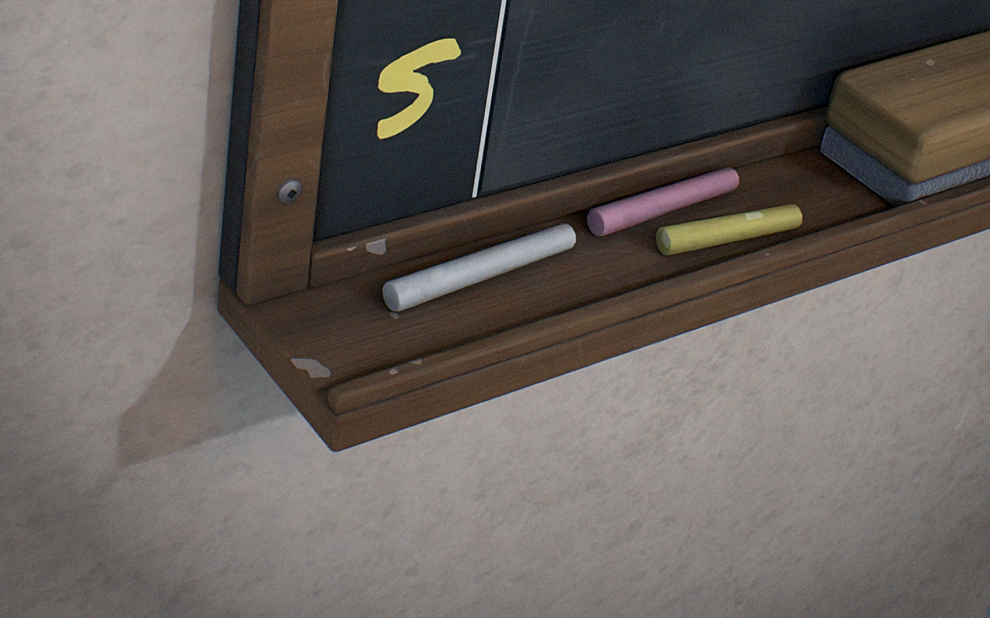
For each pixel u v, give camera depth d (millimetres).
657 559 791
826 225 639
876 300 800
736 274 595
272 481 624
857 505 874
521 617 750
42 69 495
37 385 544
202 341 575
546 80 593
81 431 563
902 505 901
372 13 539
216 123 539
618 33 603
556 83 597
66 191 518
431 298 565
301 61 520
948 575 967
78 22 495
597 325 564
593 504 744
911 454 882
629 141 632
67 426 559
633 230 619
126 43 507
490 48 574
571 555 751
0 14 480
